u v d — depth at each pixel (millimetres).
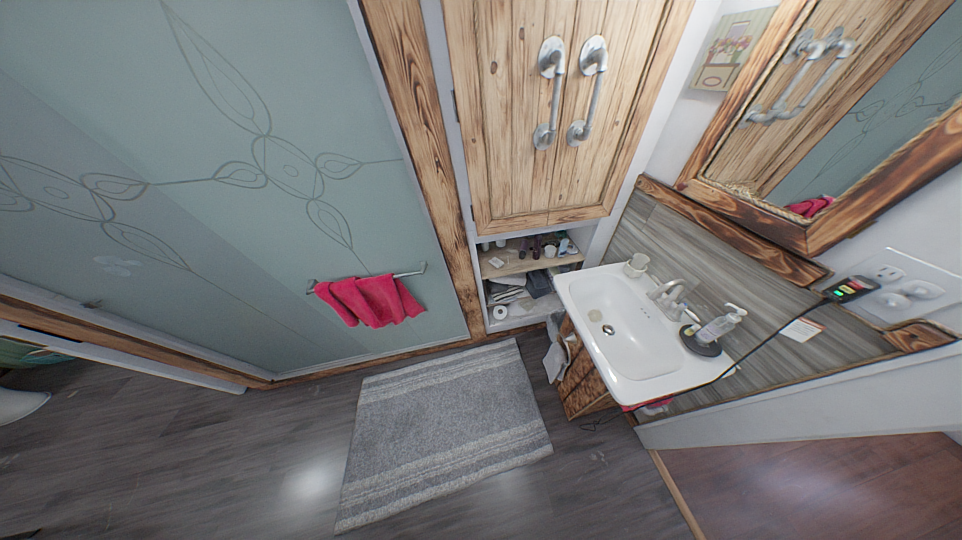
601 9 511
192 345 1109
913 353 389
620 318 936
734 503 1059
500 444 1246
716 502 1064
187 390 1532
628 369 768
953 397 362
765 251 556
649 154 850
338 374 1577
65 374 1648
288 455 1252
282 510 1095
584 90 622
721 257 668
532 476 1153
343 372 1581
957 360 354
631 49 578
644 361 791
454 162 711
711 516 1032
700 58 636
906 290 389
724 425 751
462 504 1088
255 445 1291
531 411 1353
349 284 920
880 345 424
